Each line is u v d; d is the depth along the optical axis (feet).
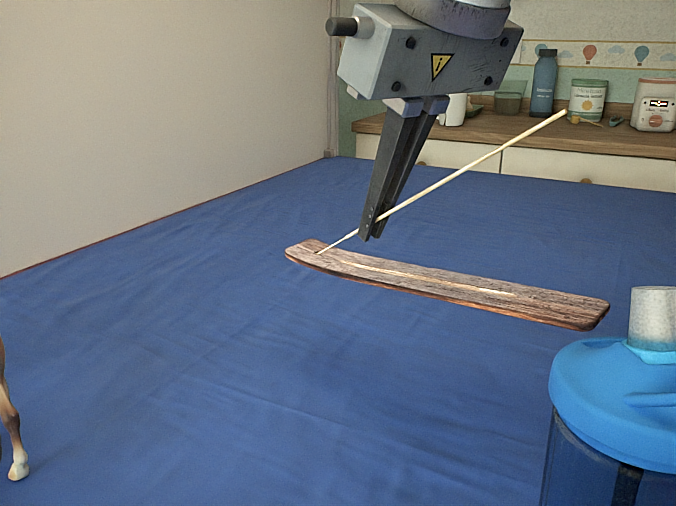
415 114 1.227
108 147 2.669
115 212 2.769
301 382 1.645
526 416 1.511
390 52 1.050
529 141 5.186
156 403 1.546
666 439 0.728
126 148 2.764
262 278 2.327
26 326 1.934
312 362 1.744
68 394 1.579
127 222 2.846
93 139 2.588
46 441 1.399
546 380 1.668
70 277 2.315
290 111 3.997
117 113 2.683
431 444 1.405
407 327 1.956
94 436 1.418
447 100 1.260
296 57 3.953
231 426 1.460
